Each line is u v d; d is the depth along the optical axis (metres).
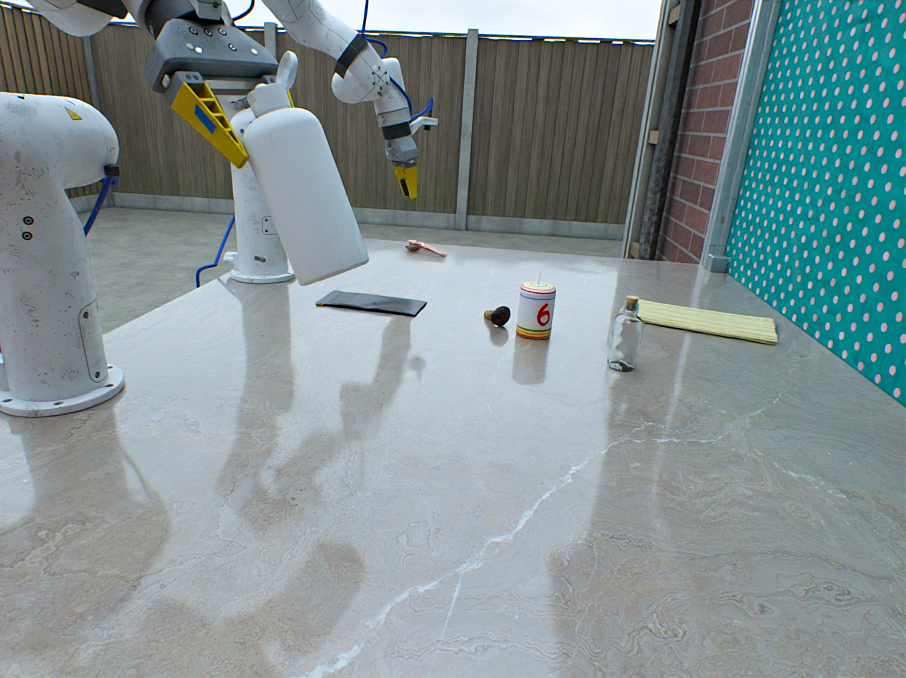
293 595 0.397
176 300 0.989
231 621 0.374
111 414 0.617
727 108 1.700
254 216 1.077
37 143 0.536
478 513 0.489
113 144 0.649
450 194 5.898
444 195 5.913
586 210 5.799
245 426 0.606
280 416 0.629
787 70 1.146
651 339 0.913
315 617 0.380
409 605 0.393
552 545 0.456
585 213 5.810
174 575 0.409
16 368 0.602
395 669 0.347
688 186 1.991
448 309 1.010
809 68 1.056
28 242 0.560
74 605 0.381
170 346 0.798
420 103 5.631
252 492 0.502
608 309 1.053
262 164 0.494
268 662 0.348
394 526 0.468
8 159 0.524
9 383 0.621
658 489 0.533
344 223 0.511
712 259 1.364
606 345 0.879
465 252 1.453
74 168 0.592
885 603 0.414
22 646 0.350
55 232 0.572
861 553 0.463
